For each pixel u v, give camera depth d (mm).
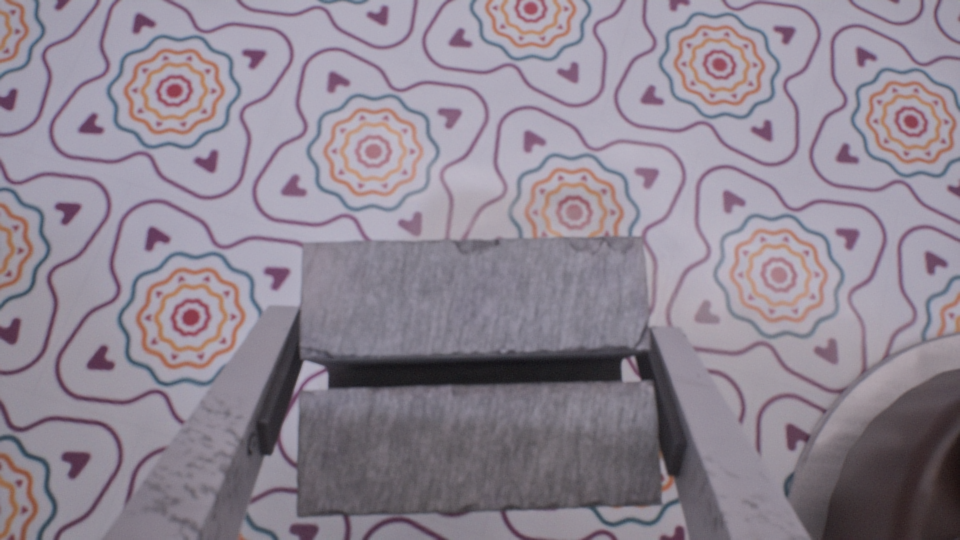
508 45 273
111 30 266
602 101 269
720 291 253
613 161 264
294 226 251
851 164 268
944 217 265
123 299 241
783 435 241
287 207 252
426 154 260
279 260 247
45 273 242
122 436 230
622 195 260
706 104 272
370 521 227
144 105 259
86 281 242
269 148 257
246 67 265
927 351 247
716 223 260
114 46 264
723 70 276
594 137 266
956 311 256
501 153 262
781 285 255
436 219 254
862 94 276
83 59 262
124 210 249
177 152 255
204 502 96
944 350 248
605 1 281
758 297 253
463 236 253
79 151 253
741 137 269
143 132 256
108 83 260
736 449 112
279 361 128
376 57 269
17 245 244
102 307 240
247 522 225
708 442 113
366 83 266
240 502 109
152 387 234
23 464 226
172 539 91
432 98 266
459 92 267
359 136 261
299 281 246
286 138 259
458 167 260
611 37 277
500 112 266
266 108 261
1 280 240
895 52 282
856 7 286
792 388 246
